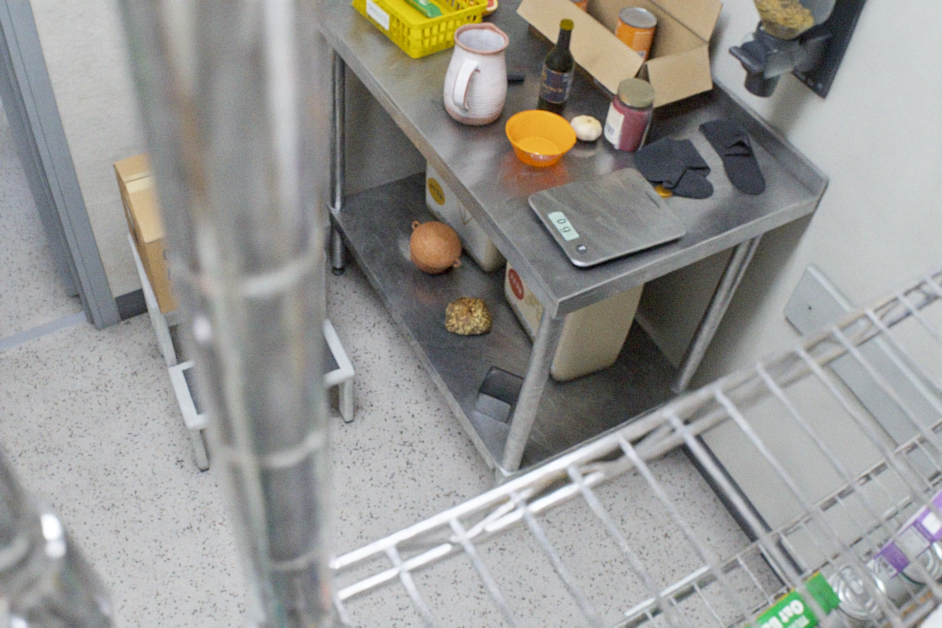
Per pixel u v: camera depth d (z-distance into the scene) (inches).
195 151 4.23
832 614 36.36
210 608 74.02
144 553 77.38
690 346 72.08
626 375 77.45
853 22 48.69
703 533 77.81
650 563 76.08
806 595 10.10
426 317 82.02
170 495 81.30
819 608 9.97
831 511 65.32
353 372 80.16
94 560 76.82
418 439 85.24
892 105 48.60
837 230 56.62
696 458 81.81
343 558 10.67
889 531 10.62
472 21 66.44
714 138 60.14
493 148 59.21
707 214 55.09
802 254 60.70
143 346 92.83
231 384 5.77
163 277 70.18
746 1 57.23
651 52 65.61
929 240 49.16
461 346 79.79
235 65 3.87
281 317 5.30
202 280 5.08
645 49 63.59
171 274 5.45
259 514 7.20
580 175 57.45
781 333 65.53
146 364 91.29
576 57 62.33
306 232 4.96
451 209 86.08
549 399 75.90
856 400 59.54
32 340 93.39
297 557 7.96
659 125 61.12
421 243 82.72
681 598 25.05
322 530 7.94
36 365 91.19
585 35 61.59
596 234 52.86
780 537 26.20
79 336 93.74
